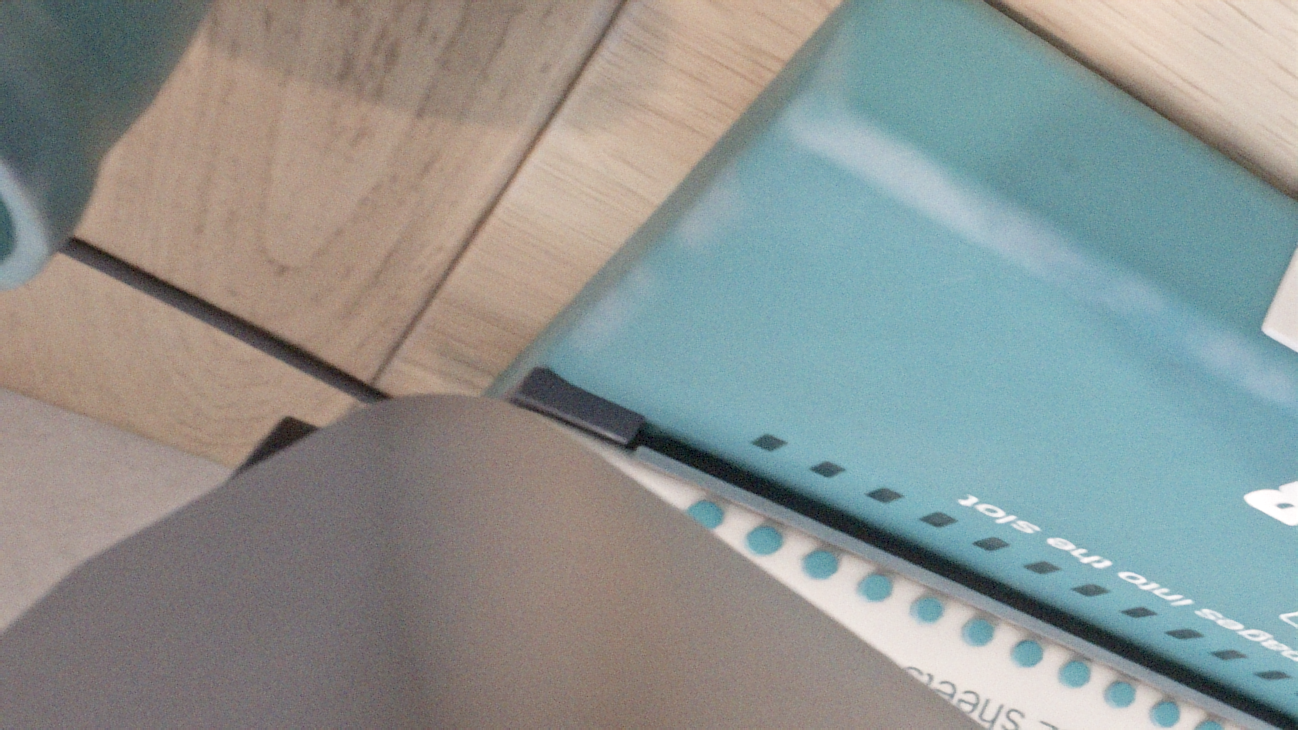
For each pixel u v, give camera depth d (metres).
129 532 0.745
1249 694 0.459
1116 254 0.259
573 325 0.356
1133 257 0.261
